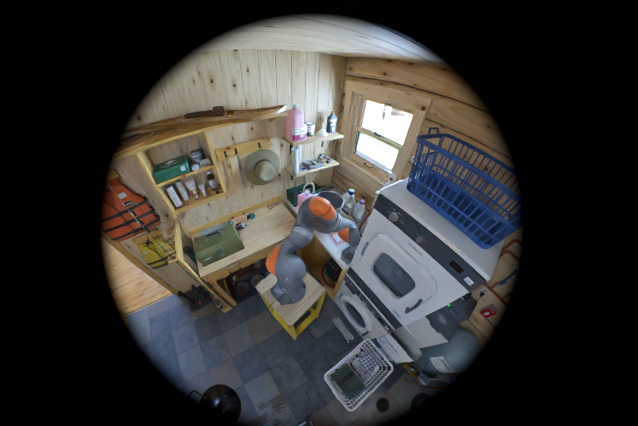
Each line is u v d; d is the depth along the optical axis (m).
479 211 0.731
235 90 1.019
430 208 0.718
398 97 1.068
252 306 1.976
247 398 1.307
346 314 1.719
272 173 1.540
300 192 1.981
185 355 1.496
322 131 1.520
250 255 1.468
